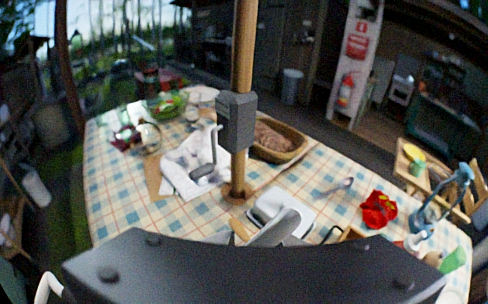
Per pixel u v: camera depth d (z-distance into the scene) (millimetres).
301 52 2725
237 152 356
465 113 1956
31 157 1143
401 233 370
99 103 2682
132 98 2863
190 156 571
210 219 410
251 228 401
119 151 570
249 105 317
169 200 438
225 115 312
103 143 593
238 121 316
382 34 2908
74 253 633
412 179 550
